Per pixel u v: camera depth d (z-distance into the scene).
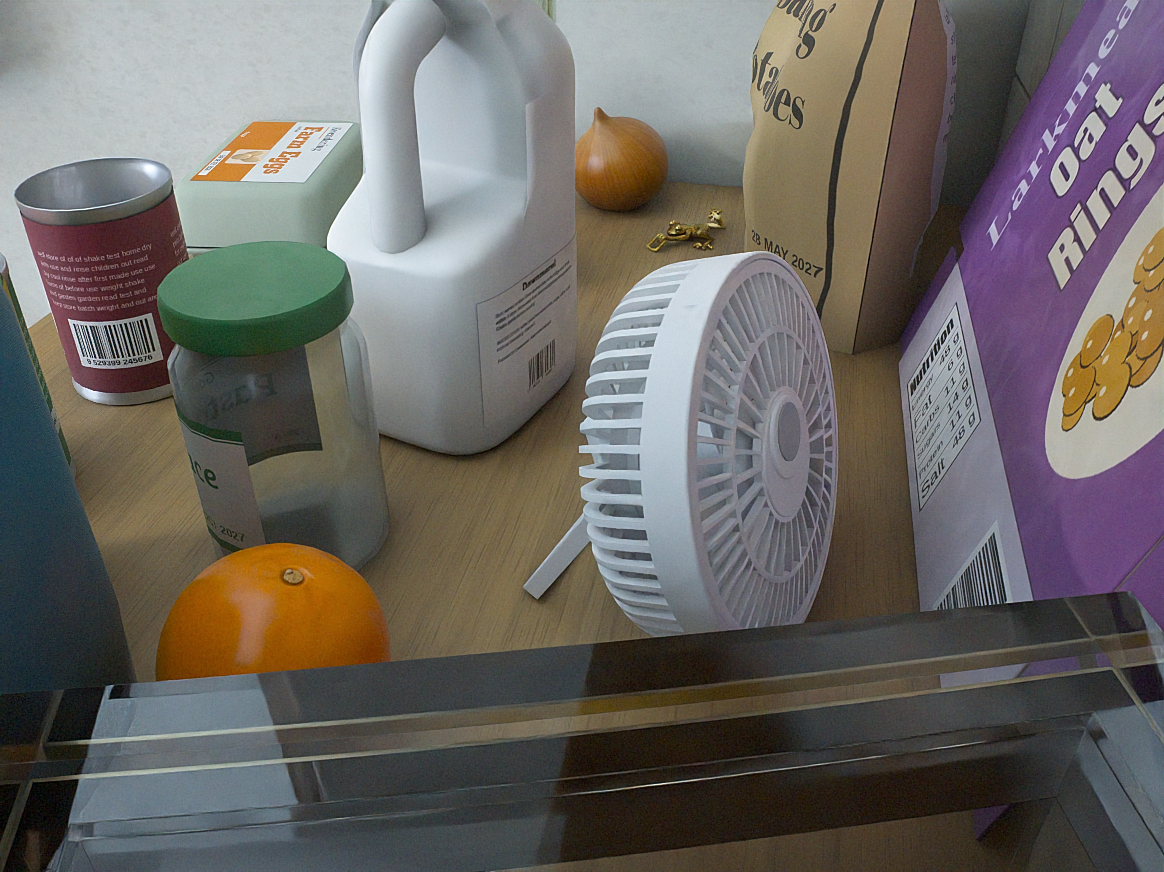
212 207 0.607
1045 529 0.330
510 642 0.396
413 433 0.494
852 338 0.578
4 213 0.967
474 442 0.489
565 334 0.527
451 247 0.442
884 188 0.527
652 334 0.325
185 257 0.529
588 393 0.341
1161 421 0.285
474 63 0.438
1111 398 0.318
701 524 0.314
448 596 0.417
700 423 0.369
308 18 0.800
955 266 0.532
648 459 0.312
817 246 0.561
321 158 0.646
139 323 0.512
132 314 0.508
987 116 0.738
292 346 0.359
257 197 0.604
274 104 0.848
